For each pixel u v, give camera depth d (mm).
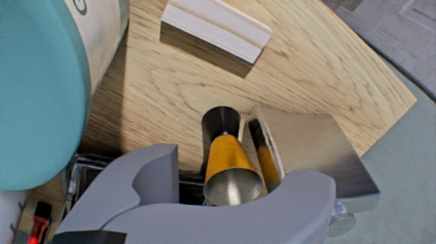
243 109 274
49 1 81
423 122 640
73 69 95
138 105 257
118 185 110
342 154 239
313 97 276
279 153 218
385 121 309
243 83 257
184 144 291
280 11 221
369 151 755
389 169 678
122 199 101
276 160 212
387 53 805
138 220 91
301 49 243
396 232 589
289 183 125
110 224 88
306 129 262
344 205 203
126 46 222
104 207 96
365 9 1061
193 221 93
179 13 198
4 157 116
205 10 199
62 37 88
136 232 85
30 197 313
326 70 259
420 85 679
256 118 260
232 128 255
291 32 233
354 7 1125
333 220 184
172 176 160
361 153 335
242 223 94
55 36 87
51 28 85
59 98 103
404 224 580
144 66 235
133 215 93
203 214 97
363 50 250
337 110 290
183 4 194
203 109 268
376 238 626
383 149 718
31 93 99
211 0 195
